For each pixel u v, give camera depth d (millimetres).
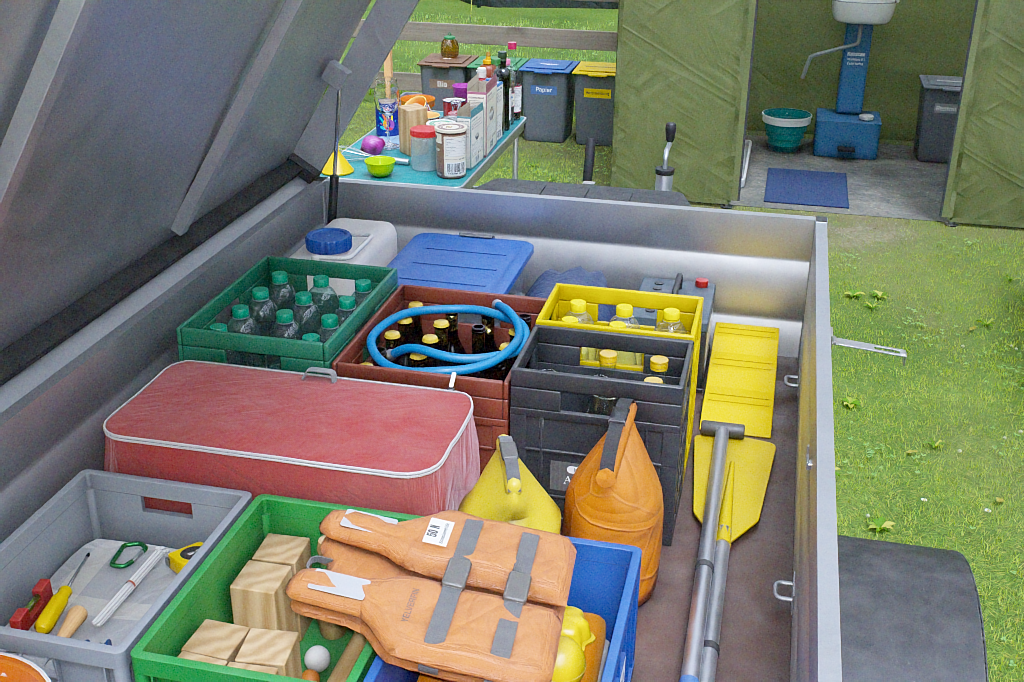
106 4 1496
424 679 1602
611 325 2223
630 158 5598
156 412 1955
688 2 5270
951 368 3997
